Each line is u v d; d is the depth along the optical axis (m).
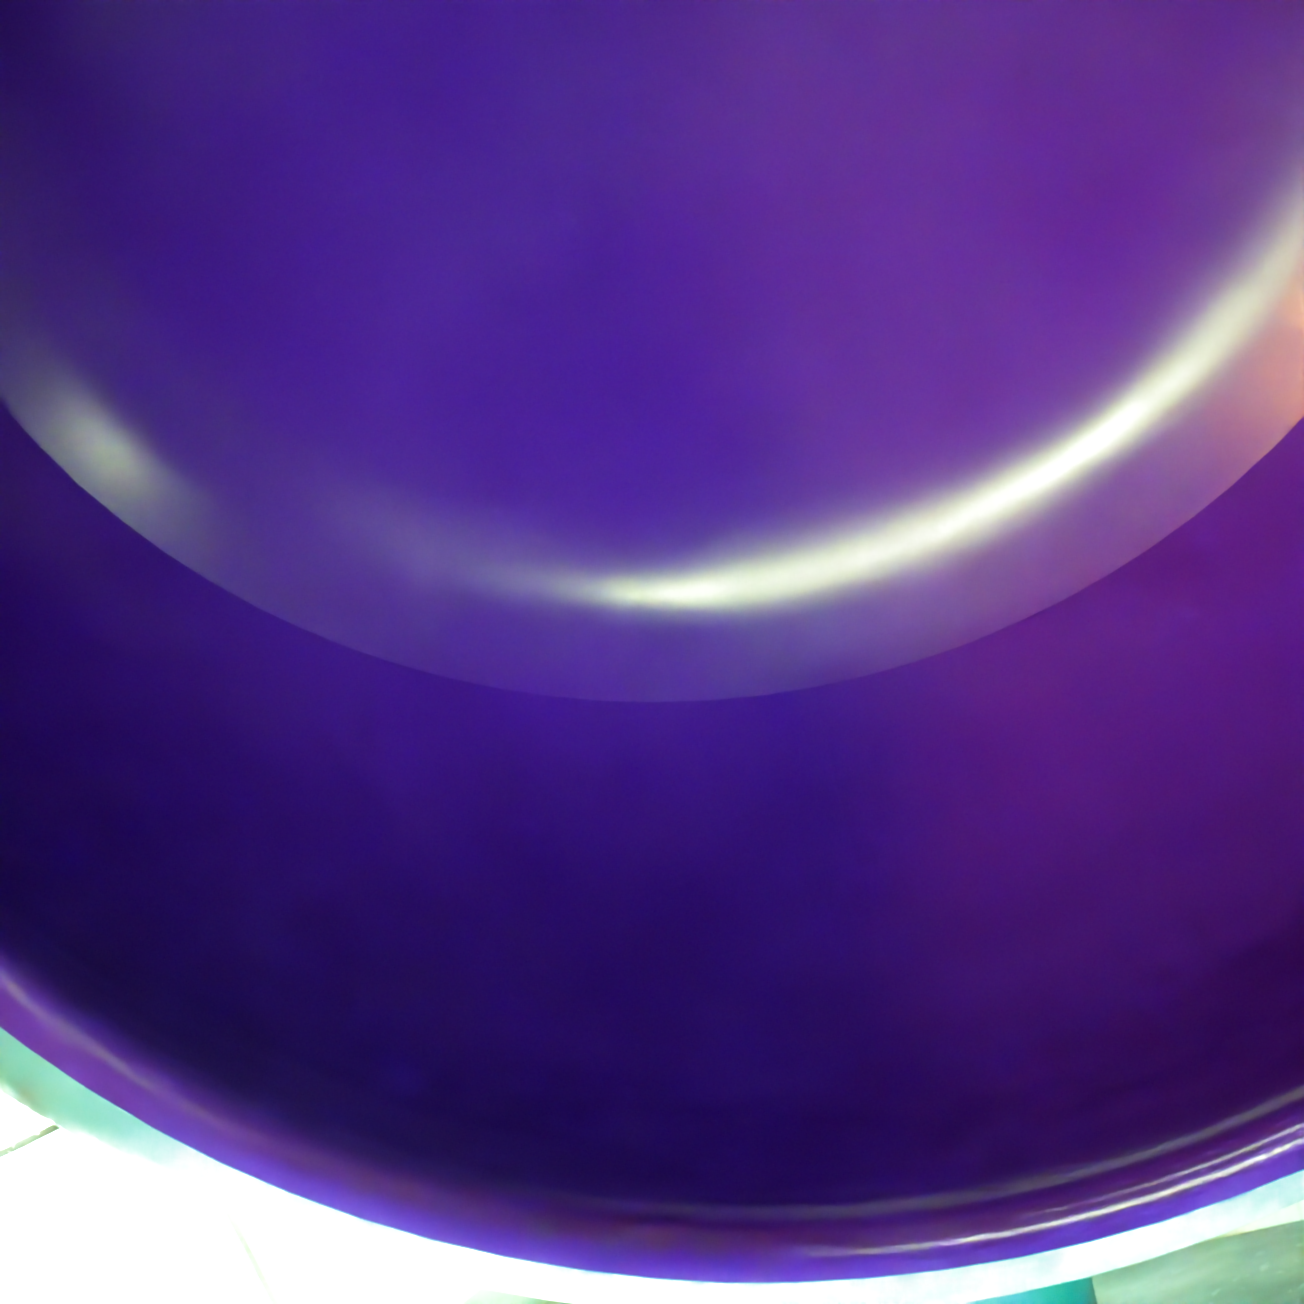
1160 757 0.166
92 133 0.163
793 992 0.159
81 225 0.165
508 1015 0.154
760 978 0.160
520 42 0.163
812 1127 0.142
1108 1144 0.128
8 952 0.118
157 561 0.167
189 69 0.162
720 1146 0.138
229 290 0.167
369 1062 0.143
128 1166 1.387
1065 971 0.155
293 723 0.167
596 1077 0.149
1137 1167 0.125
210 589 0.168
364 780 0.167
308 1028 0.145
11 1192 1.410
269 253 0.166
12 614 0.160
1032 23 0.165
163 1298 1.390
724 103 0.166
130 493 0.167
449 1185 0.122
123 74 0.162
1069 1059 0.145
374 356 0.169
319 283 0.167
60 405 0.165
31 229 0.164
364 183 0.165
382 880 0.162
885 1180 0.130
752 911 0.165
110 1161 1.390
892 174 0.168
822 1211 0.125
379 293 0.168
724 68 0.165
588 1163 0.131
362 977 0.154
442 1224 0.122
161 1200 1.384
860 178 0.168
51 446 0.165
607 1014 0.156
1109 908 0.159
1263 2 0.166
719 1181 0.130
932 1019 0.155
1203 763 0.164
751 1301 0.125
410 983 0.155
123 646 0.164
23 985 0.117
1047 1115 0.137
